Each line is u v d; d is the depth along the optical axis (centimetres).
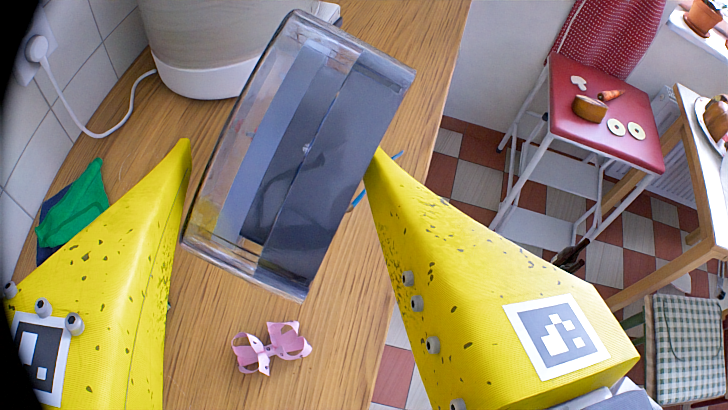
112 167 44.7
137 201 7.8
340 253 46.4
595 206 138.2
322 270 45.0
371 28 67.8
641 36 105.6
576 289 8.4
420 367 8.7
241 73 50.7
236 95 53.8
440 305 7.8
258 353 37.1
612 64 120.1
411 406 116.5
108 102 49.8
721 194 85.7
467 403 6.5
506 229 149.3
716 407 129.2
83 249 5.9
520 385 6.1
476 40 132.3
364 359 40.9
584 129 103.5
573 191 137.5
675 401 80.8
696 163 91.5
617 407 5.7
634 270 157.6
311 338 40.8
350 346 41.3
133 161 46.0
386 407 114.9
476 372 6.5
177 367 35.2
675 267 100.4
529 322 7.3
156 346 6.7
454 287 7.8
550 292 8.1
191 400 33.8
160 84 53.5
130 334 5.3
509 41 129.5
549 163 140.1
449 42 69.5
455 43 69.7
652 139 108.8
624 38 110.9
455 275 8.1
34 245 35.2
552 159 140.9
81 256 5.7
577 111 104.6
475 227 9.9
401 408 115.7
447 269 8.3
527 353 6.7
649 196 181.0
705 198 84.8
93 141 45.8
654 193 178.0
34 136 34.3
